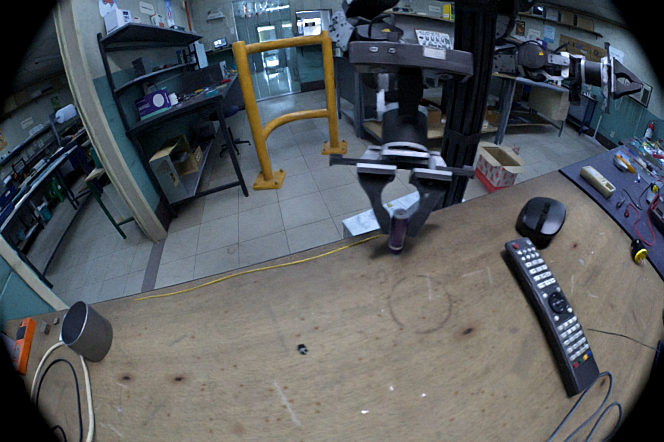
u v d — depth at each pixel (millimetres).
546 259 255
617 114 1868
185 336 223
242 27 6990
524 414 127
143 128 1095
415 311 236
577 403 104
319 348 216
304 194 1669
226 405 169
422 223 252
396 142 242
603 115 2206
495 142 2113
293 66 5080
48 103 1958
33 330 166
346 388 184
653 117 1068
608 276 201
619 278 190
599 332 152
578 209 319
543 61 298
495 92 2786
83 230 1636
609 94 202
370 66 199
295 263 298
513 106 2919
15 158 1286
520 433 113
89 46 562
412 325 225
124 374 173
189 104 1159
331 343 219
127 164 1079
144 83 1243
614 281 191
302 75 3921
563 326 163
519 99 2681
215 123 2484
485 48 301
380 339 218
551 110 2193
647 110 1151
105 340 191
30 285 286
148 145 1372
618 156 472
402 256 293
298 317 243
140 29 841
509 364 171
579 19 1579
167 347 210
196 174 1730
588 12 1343
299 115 1889
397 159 277
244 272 289
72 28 383
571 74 268
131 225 1598
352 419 161
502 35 370
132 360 190
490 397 152
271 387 186
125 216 1396
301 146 2266
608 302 173
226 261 1265
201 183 1945
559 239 276
